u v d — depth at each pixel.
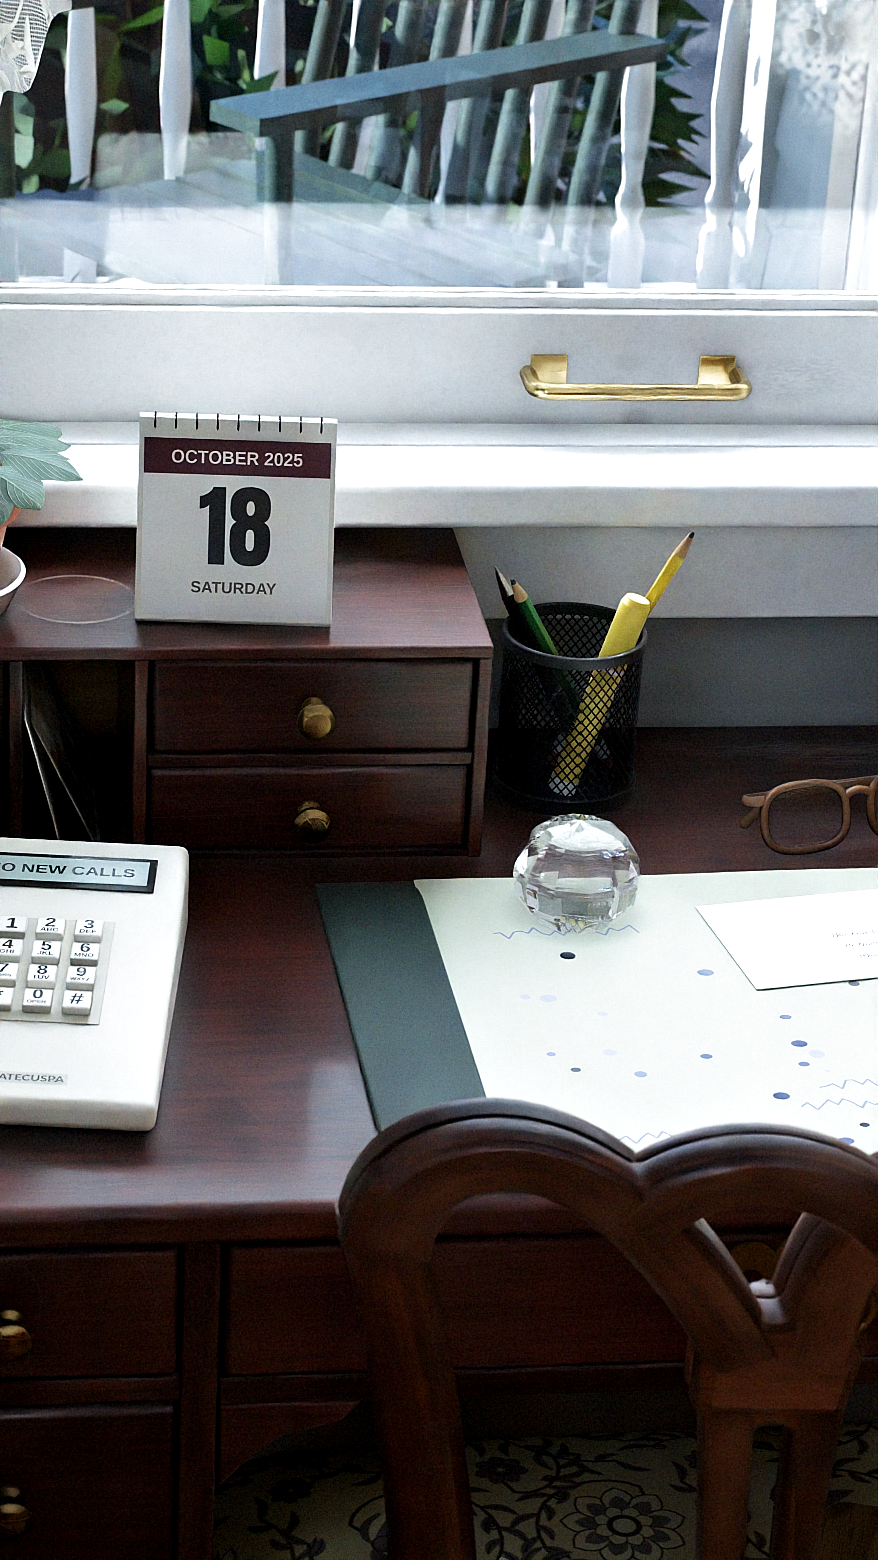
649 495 2.045
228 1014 1.816
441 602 1.980
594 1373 1.752
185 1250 1.692
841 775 2.106
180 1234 1.658
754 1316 1.328
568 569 2.113
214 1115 1.728
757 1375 1.351
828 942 1.908
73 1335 1.701
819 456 2.096
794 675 2.179
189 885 1.940
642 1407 2.402
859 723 2.199
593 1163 1.273
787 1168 1.265
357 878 1.957
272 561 1.927
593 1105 1.747
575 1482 1.966
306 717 1.912
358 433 2.092
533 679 2.158
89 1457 1.732
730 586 2.131
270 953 1.876
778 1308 1.337
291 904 1.926
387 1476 1.418
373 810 1.967
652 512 2.050
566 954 1.884
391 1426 1.390
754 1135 1.277
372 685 1.934
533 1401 2.389
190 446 1.916
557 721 2.099
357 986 1.840
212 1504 1.758
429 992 1.838
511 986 1.850
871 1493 1.969
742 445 2.109
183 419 1.914
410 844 1.979
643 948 1.894
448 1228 1.675
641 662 2.028
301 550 1.927
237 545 1.925
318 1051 1.787
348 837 1.972
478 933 1.900
